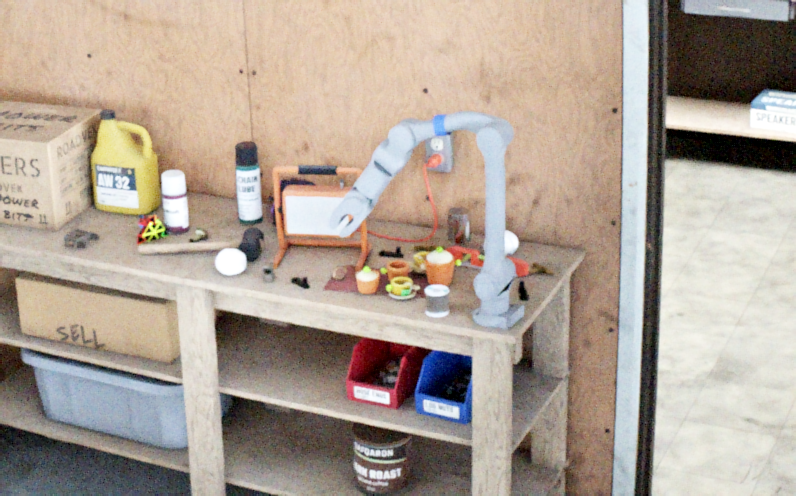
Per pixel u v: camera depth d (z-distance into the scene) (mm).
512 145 4136
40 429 4768
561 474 4227
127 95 4818
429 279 3983
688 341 5414
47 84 4984
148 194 4617
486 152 3641
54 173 4552
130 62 4777
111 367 4531
